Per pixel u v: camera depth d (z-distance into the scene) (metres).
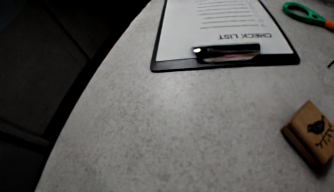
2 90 0.779
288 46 0.171
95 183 0.137
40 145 1.060
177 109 0.168
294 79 0.148
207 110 0.158
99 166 0.148
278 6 0.235
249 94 0.155
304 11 0.206
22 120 0.962
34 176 1.072
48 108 1.221
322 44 0.161
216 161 0.126
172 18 0.270
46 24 1.053
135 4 2.900
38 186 0.144
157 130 0.159
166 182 0.126
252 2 0.250
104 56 1.814
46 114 1.203
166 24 0.263
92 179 0.141
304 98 0.131
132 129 0.167
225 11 0.248
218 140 0.137
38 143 1.040
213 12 0.253
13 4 0.733
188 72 0.193
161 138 0.153
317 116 0.096
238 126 0.139
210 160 0.128
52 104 1.262
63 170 0.153
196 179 0.122
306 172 0.093
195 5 0.282
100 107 0.197
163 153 0.143
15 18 0.776
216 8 0.260
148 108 0.178
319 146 0.083
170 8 0.297
